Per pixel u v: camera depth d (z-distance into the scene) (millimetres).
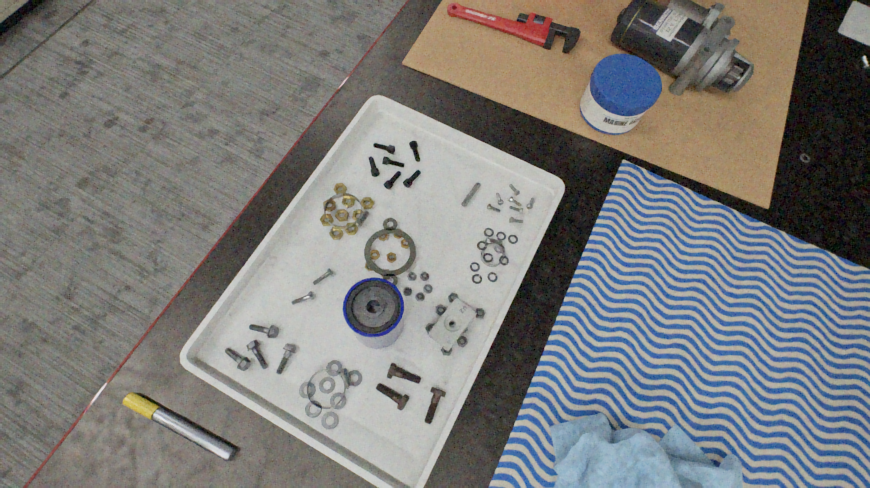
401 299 518
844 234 686
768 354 610
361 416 559
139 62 1767
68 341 1357
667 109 759
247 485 530
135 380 569
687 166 717
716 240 673
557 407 575
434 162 703
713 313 630
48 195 1537
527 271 644
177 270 1453
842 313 637
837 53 828
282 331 595
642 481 504
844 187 718
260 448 545
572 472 519
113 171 1581
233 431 551
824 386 597
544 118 743
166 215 1525
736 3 863
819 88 795
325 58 1810
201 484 528
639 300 633
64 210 1518
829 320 632
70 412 1283
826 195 711
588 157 722
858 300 644
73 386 1309
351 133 695
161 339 589
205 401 563
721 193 705
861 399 592
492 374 588
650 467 502
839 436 574
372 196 676
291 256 635
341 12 1908
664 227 678
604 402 579
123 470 531
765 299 640
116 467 532
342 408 562
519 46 801
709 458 558
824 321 631
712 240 673
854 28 849
